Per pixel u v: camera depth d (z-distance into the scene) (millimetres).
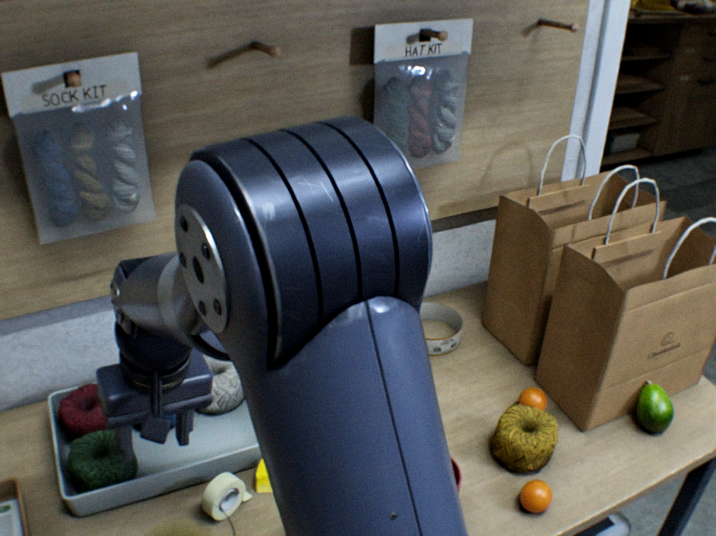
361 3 849
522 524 793
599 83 1113
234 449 880
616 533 1149
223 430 908
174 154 840
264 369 274
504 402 974
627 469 866
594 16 1052
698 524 1751
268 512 801
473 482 849
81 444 801
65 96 709
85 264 857
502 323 1081
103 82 722
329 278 260
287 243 249
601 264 937
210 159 267
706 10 3429
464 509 812
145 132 808
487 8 936
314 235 255
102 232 847
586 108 1147
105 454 810
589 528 1153
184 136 834
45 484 814
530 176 1142
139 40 748
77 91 713
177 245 300
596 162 1209
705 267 849
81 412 847
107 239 855
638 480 849
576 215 1106
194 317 355
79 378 959
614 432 924
